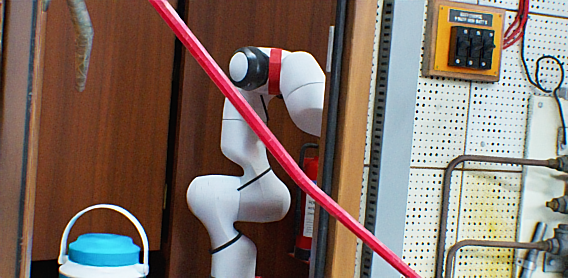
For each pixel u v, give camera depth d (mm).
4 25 788
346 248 1613
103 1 2384
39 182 2302
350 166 1602
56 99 2313
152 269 2857
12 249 800
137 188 2519
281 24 2669
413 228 1689
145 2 2479
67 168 2355
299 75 2091
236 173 2648
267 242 2709
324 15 2727
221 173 2628
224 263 2244
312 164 2643
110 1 2399
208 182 2243
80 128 2371
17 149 795
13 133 793
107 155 2438
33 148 831
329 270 1616
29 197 809
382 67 1612
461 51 1640
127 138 2479
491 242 1699
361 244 1644
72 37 2329
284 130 2702
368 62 1600
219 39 2592
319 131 2095
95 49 2381
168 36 2544
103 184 2438
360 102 1600
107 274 1959
